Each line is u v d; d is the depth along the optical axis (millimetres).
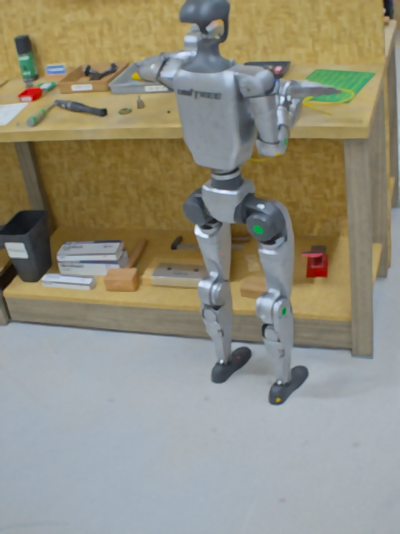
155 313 2842
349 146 2216
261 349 2757
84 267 3031
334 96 2359
